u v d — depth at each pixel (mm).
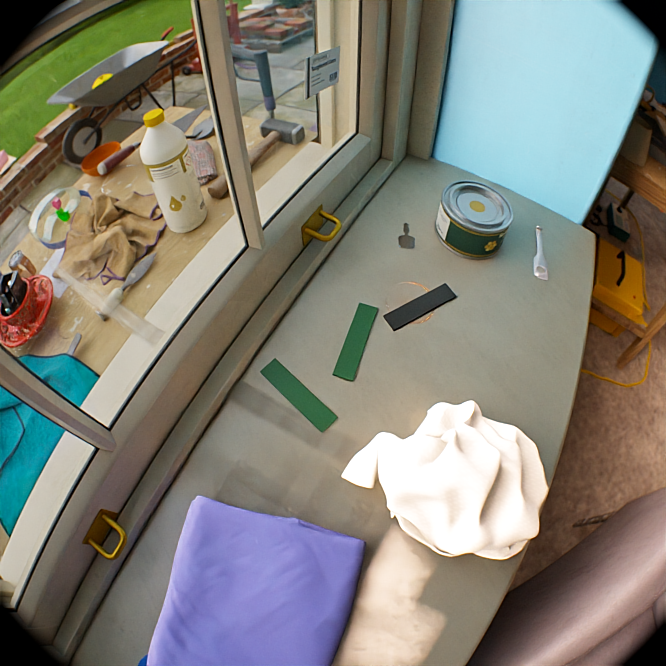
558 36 351
